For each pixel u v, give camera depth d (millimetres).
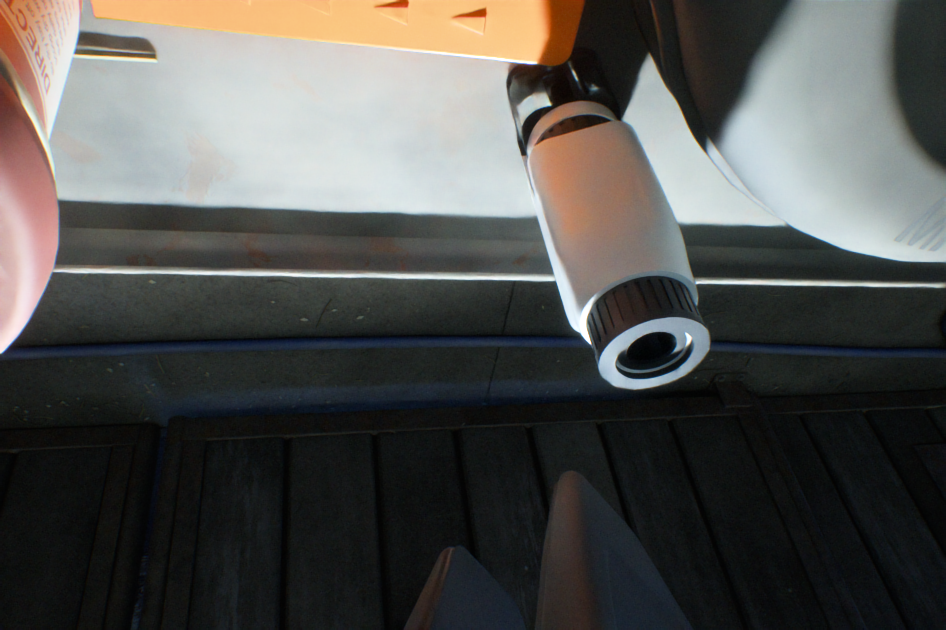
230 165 268
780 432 1801
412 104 261
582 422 1666
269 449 1515
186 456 1474
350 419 1583
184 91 245
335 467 1511
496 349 1574
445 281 1400
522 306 1485
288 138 263
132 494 1471
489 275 309
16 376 1420
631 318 182
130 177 266
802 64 171
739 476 1629
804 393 1888
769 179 206
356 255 302
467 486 1525
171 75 240
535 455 1607
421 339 1490
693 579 1457
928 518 1704
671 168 299
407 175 283
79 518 1430
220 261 288
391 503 1475
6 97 135
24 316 160
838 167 197
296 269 292
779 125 186
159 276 1288
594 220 201
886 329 1731
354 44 229
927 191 209
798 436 1802
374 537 1423
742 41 170
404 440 1574
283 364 1509
